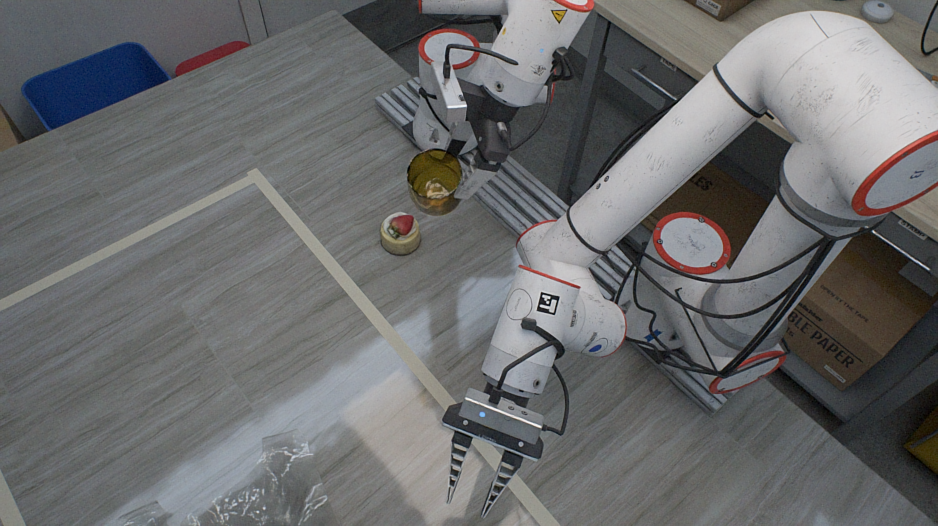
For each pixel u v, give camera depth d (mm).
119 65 2134
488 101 843
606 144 2668
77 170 1390
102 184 1372
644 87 2640
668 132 791
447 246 1318
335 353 1175
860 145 613
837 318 1794
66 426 1083
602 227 861
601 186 857
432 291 1257
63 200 1344
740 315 842
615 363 1186
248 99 1532
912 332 2037
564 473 1071
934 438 1810
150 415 1099
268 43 1648
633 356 1196
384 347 1186
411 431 1100
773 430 1127
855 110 620
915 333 2035
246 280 1254
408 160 1445
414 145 1471
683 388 1153
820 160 658
